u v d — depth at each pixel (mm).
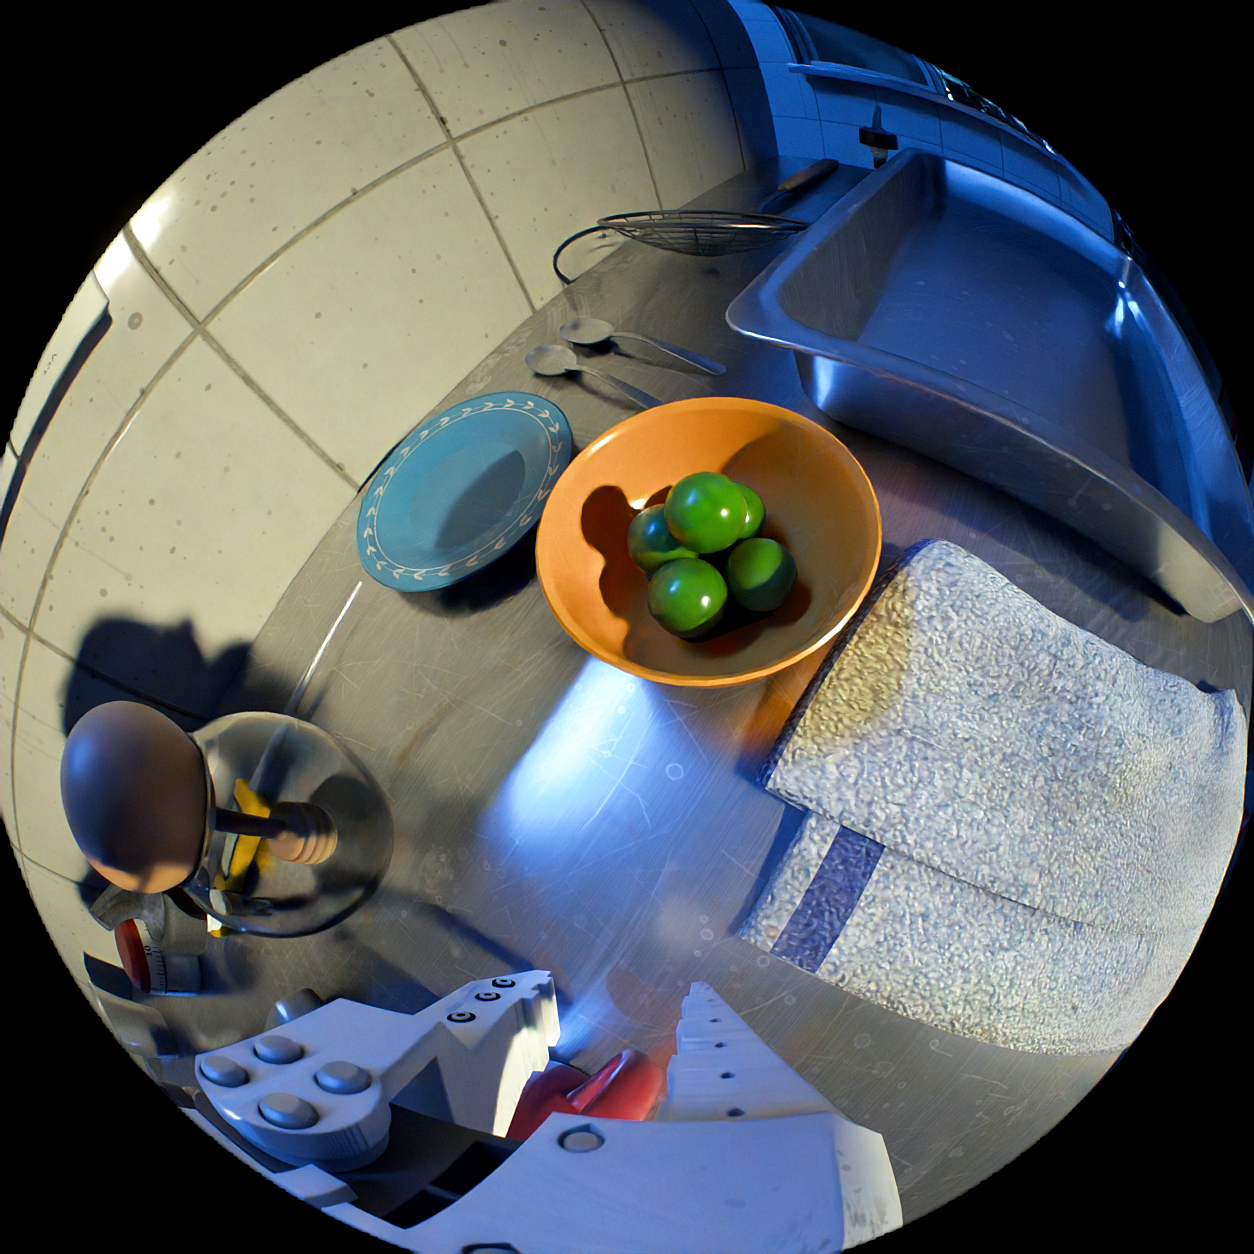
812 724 162
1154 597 140
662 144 313
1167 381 164
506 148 224
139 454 160
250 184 117
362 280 220
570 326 302
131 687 203
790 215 328
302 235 171
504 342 325
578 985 153
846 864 143
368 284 225
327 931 182
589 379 278
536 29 133
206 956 191
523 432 259
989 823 130
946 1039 109
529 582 227
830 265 205
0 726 85
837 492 159
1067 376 195
